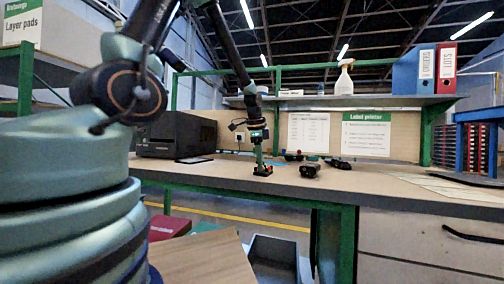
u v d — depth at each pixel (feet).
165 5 0.675
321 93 3.168
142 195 4.038
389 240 1.430
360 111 3.375
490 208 1.144
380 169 2.545
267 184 1.526
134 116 0.541
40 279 0.329
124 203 0.486
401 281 1.403
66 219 0.369
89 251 0.390
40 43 3.474
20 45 3.140
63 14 3.801
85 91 0.459
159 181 1.952
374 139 3.297
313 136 3.579
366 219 1.475
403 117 3.193
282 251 3.220
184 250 1.031
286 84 49.511
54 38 3.674
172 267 0.896
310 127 3.597
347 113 3.425
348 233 1.455
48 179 0.371
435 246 1.352
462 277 1.306
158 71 0.634
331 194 1.392
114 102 0.489
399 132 3.204
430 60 2.518
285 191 1.485
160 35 0.672
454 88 2.442
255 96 1.437
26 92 3.159
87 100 0.472
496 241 1.150
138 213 0.547
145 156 2.831
